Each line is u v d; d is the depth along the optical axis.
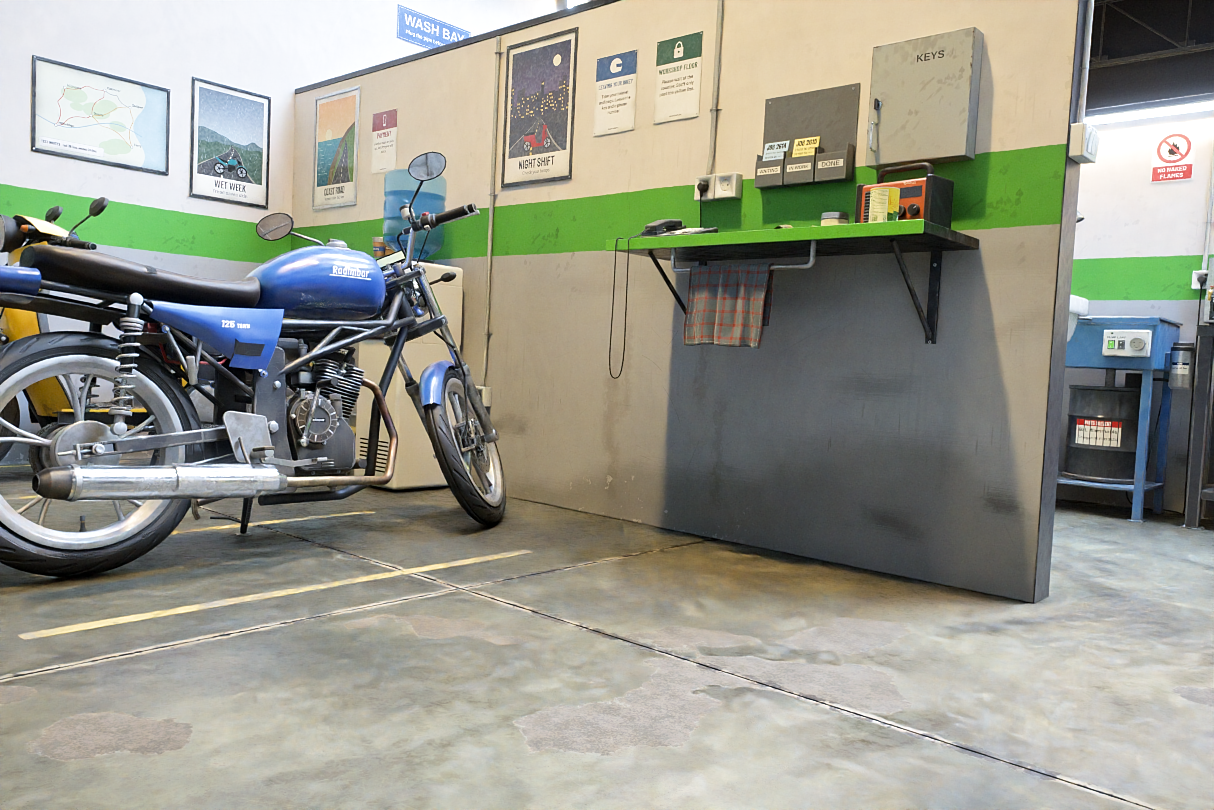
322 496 2.893
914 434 2.761
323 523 3.166
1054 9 2.504
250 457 2.552
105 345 2.386
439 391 3.100
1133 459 4.327
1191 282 4.467
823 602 2.428
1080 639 2.209
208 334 2.492
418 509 3.533
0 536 2.176
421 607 2.192
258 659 1.782
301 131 5.055
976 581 2.642
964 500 2.663
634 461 3.485
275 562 2.572
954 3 2.682
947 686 1.824
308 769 1.333
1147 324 4.121
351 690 1.644
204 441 2.478
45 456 2.324
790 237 2.596
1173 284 4.515
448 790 1.288
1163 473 4.463
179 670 1.705
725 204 3.209
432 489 4.059
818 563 2.913
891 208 2.469
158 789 1.256
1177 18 12.318
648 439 3.440
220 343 2.516
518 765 1.376
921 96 2.670
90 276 2.324
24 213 4.181
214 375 2.792
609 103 3.559
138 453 4.611
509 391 3.948
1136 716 1.718
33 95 4.170
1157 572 3.054
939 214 2.561
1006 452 2.586
